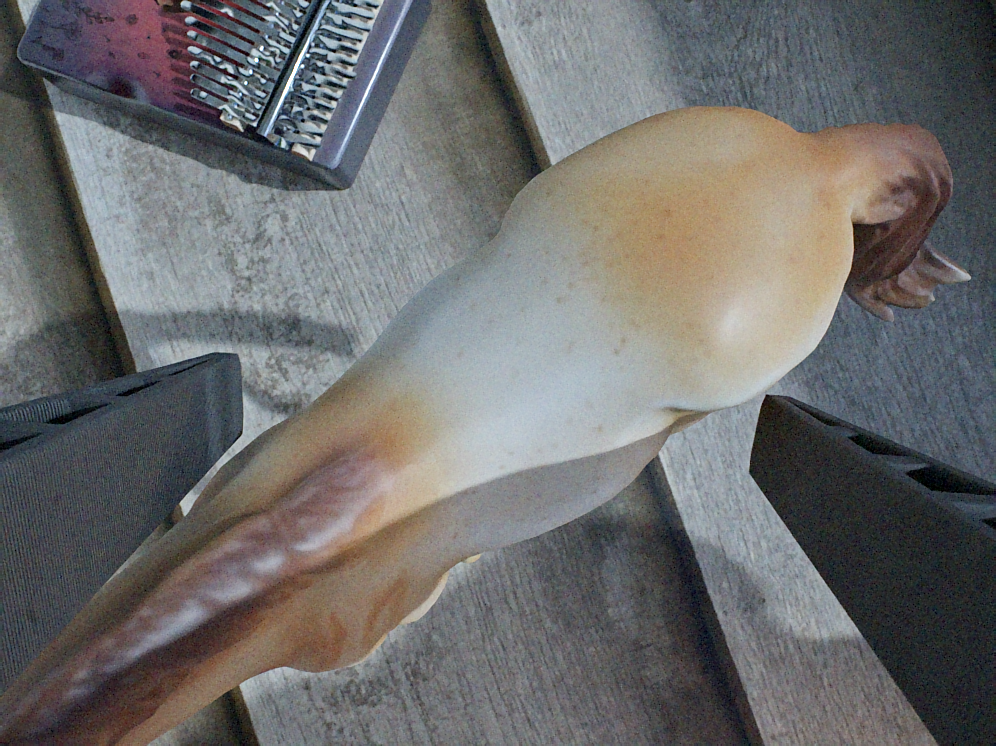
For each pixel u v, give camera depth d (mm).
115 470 71
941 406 336
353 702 341
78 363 357
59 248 361
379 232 353
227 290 356
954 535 59
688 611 336
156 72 329
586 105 352
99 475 68
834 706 330
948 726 57
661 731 333
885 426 336
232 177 359
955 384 336
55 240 361
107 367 356
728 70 350
